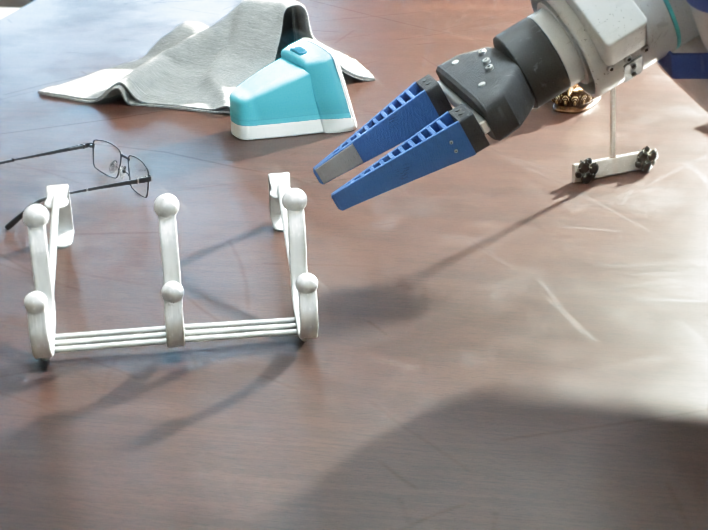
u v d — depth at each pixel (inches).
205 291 50.46
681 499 37.66
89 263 53.02
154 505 38.15
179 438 41.29
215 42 72.91
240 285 50.84
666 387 43.17
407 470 39.36
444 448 40.35
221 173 61.43
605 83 47.15
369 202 57.81
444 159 46.24
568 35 46.70
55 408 43.12
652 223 54.92
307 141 64.93
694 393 42.79
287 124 65.36
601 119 66.55
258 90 64.72
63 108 70.59
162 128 67.27
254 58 71.87
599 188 58.47
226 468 39.73
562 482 38.58
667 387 43.17
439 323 47.59
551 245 53.27
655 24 46.46
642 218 55.40
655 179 59.21
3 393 44.07
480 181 59.61
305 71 64.85
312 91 65.15
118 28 84.67
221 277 51.52
